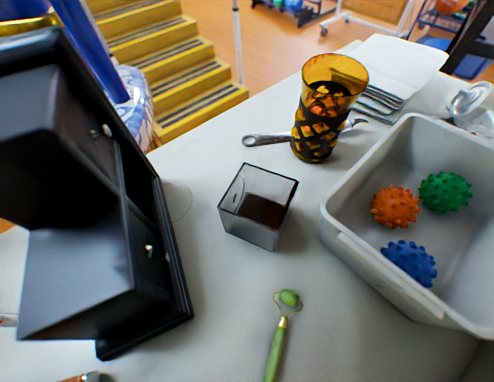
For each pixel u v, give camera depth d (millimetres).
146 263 244
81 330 209
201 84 1767
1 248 334
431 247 309
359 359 247
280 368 245
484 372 217
